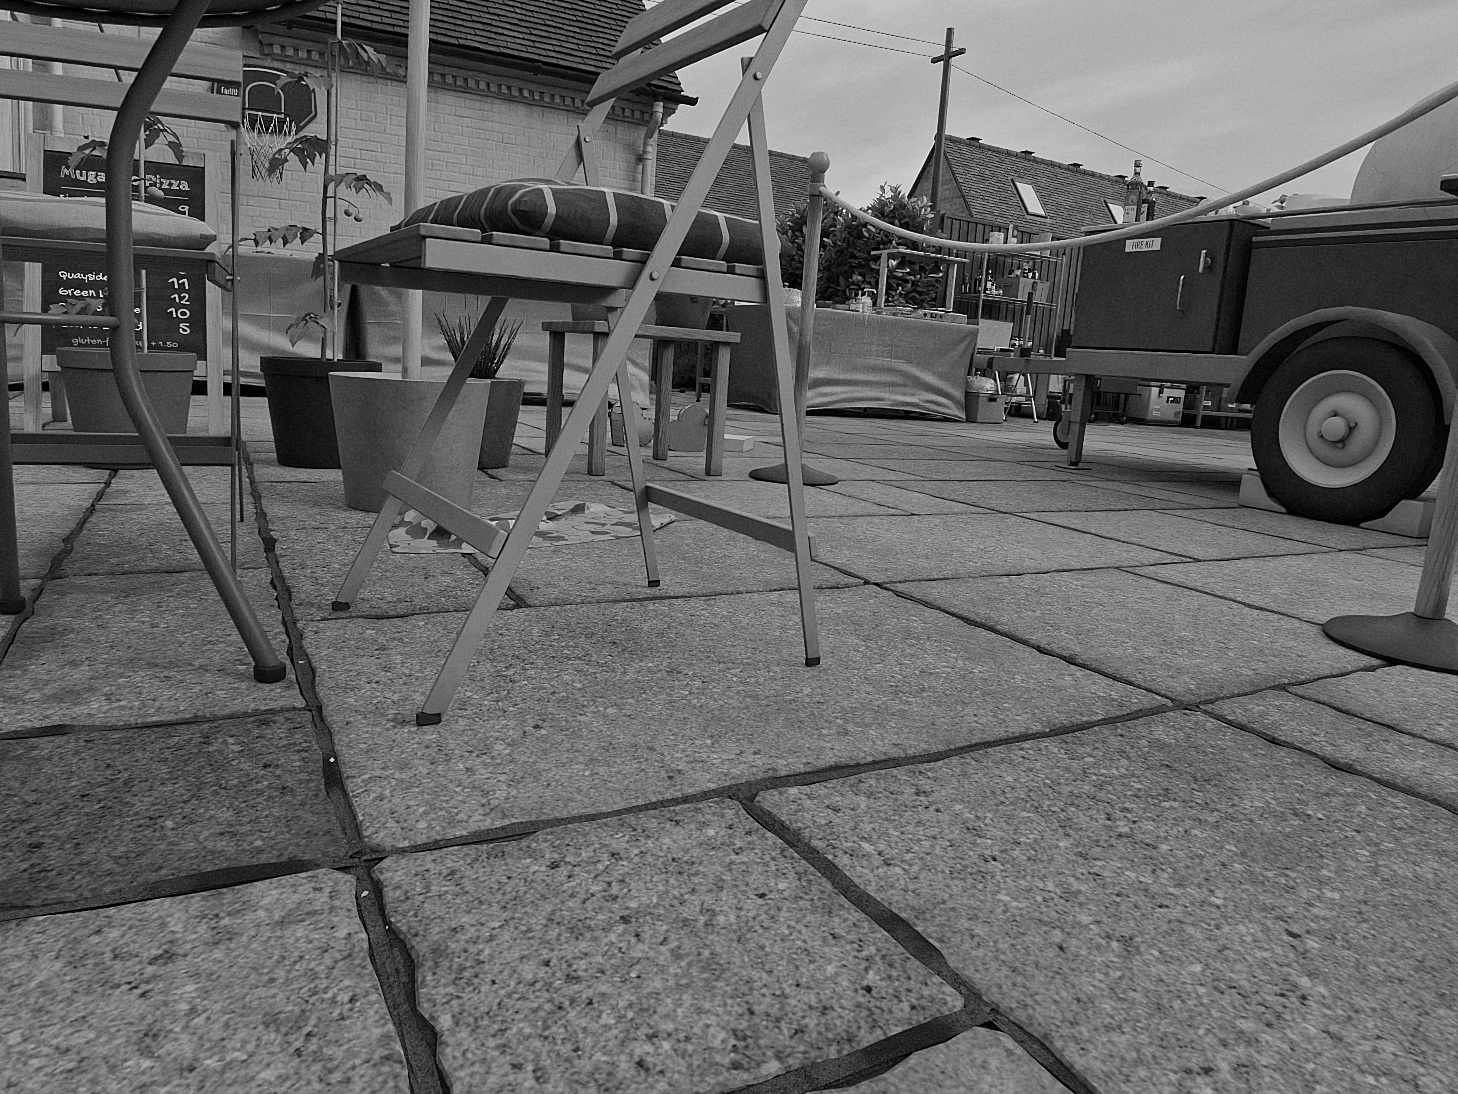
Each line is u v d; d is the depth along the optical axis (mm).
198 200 2928
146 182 2859
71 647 997
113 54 1408
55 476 2068
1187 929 620
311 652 1045
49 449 1238
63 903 562
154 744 784
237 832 658
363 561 1212
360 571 1212
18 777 704
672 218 902
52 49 1371
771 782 811
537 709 930
